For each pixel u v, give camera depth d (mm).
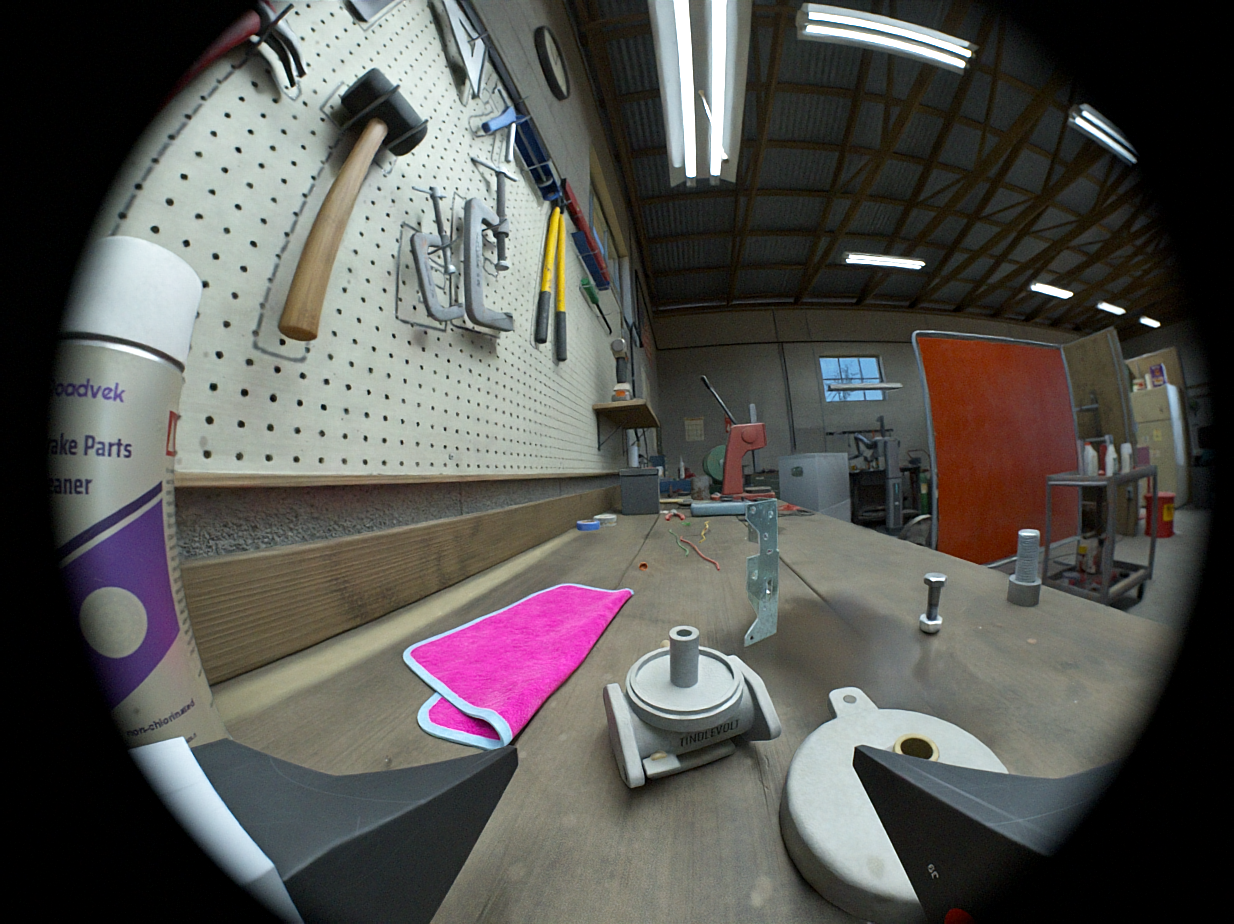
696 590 331
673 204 3179
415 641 204
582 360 1016
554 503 693
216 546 117
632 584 366
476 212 378
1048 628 96
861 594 251
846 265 3754
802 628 213
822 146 2150
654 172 2773
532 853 57
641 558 483
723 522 758
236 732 56
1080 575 682
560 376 819
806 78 1541
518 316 594
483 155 413
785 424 4400
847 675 143
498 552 460
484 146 410
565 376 856
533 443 650
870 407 4147
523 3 416
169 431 54
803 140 2170
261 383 151
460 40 233
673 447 4690
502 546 473
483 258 461
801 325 4424
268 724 73
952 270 2931
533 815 75
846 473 1891
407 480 311
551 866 53
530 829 68
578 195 1080
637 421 1427
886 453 3075
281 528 177
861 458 4138
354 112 149
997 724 63
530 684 150
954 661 118
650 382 3585
